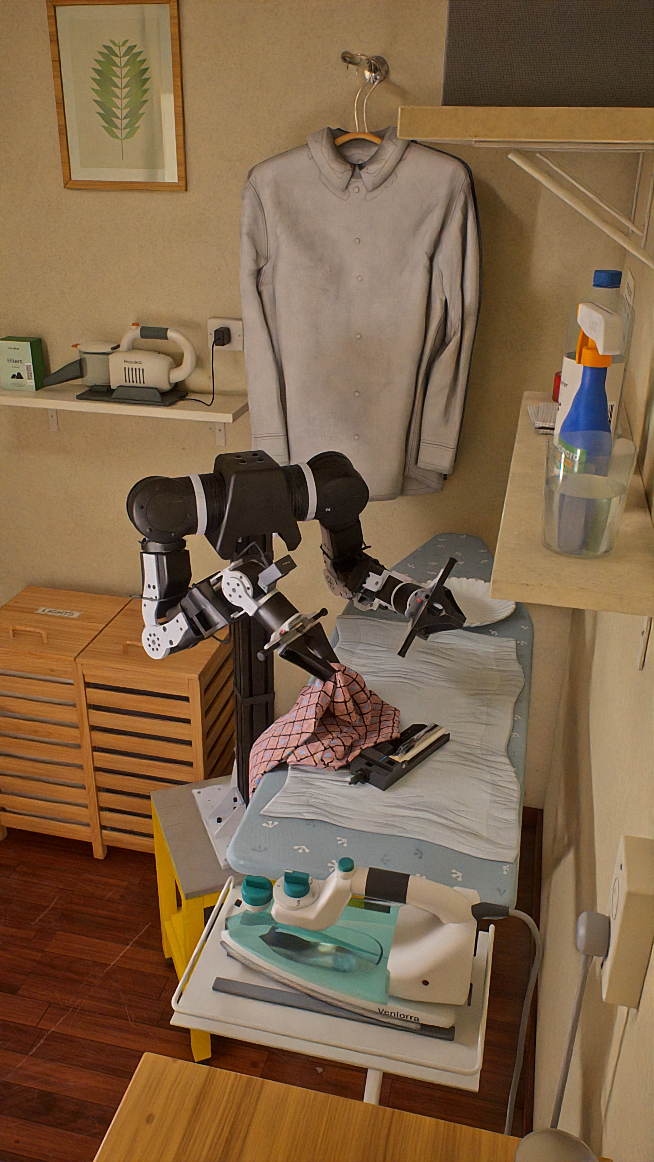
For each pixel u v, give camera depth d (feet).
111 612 7.852
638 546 3.245
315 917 3.245
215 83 6.513
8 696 7.538
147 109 6.670
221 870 5.728
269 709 5.675
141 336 7.067
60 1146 5.712
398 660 5.460
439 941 3.121
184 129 6.679
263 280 6.437
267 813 4.165
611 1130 2.849
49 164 7.021
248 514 4.995
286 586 8.061
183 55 6.486
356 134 5.890
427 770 4.493
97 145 6.858
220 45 6.405
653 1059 2.349
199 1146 2.712
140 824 7.759
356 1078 6.161
